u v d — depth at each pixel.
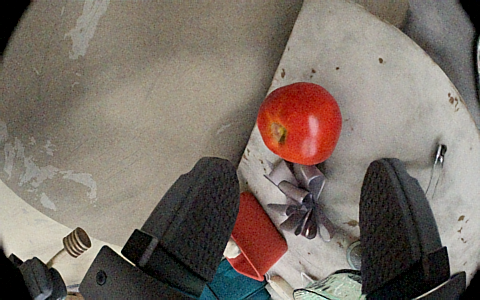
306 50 0.127
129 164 0.207
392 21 0.271
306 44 0.124
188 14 0.109
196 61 0.156
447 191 0.054
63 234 0.186
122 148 0.179
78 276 0.447
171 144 0.235
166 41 0.120
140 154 0.209
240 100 0.249
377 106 0.096
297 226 0.167
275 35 0.179
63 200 0.149
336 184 0.151
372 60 0.085
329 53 0.111
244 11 0.133
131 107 0.149
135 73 0.125
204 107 0.218
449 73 0.244
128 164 0.206
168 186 0.321
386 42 0.069
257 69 0.215
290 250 0.264
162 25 0.105
